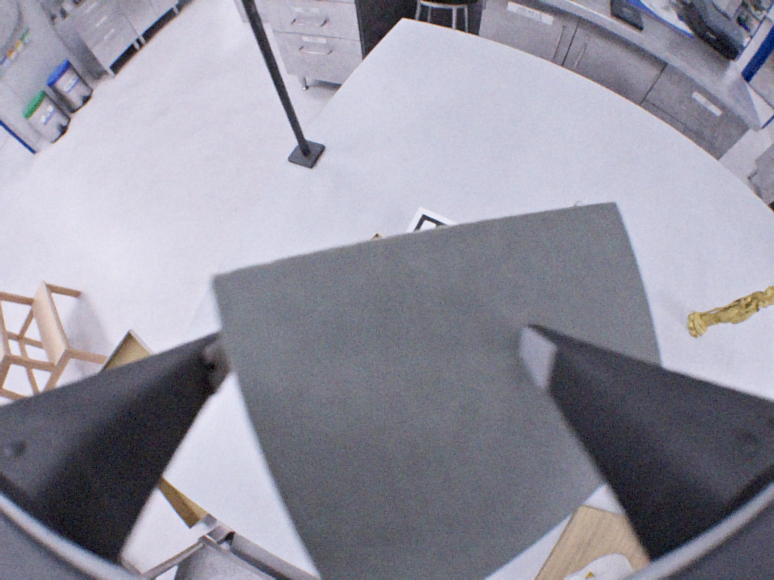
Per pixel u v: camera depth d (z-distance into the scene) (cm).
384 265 8.9
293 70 153.8
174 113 178.1
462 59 76.9
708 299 57.5
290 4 110.4
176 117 176.7
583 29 76.7
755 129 59.5
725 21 55.1
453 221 64.1
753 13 145.6
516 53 77.7
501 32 93.7
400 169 67.7
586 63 88.2
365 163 68.4
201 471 53.3
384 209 65.3
